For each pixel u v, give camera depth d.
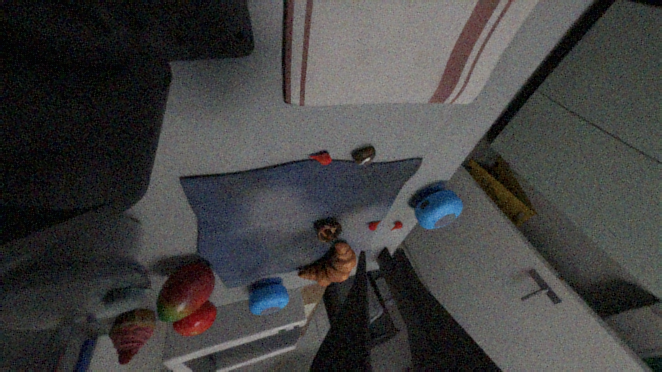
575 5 0.276
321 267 0.542
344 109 0.284
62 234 0.105
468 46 0.265
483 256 1.754
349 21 0.212
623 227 1.306
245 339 0.659
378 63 0.247
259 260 0.479
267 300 0.521
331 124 0.294
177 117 0.235
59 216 0.101
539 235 2.108
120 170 0.105
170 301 0.358
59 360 0.361
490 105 0.352
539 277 1.443
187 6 0.172
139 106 0.091
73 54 0.080
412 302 0.121
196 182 0.292
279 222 0.405
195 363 0.679
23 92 0.069
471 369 0.090
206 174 0.294
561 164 1.499
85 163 0.093
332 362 0.097
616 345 1.209
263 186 0.331
